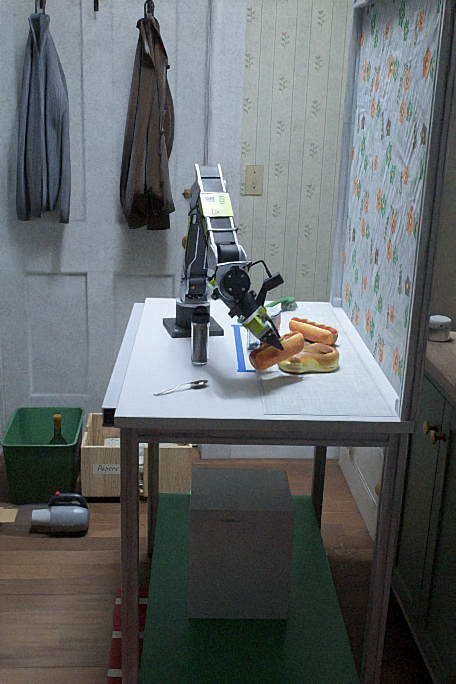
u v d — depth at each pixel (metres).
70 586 2.539
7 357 3.365
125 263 3.275
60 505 2.817
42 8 2.959
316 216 3.179
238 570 2.003
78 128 3.111
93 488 3.025
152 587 2.165
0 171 3.131
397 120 1.802
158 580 2.197
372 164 2.053
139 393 1.703
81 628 2.344
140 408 1.624
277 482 2.096
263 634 1.993
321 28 2.965
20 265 3.249
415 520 2.220
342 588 2.576
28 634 2.311
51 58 2.921
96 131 3.109
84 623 2.367
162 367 1.866
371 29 2.102
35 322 3.338
